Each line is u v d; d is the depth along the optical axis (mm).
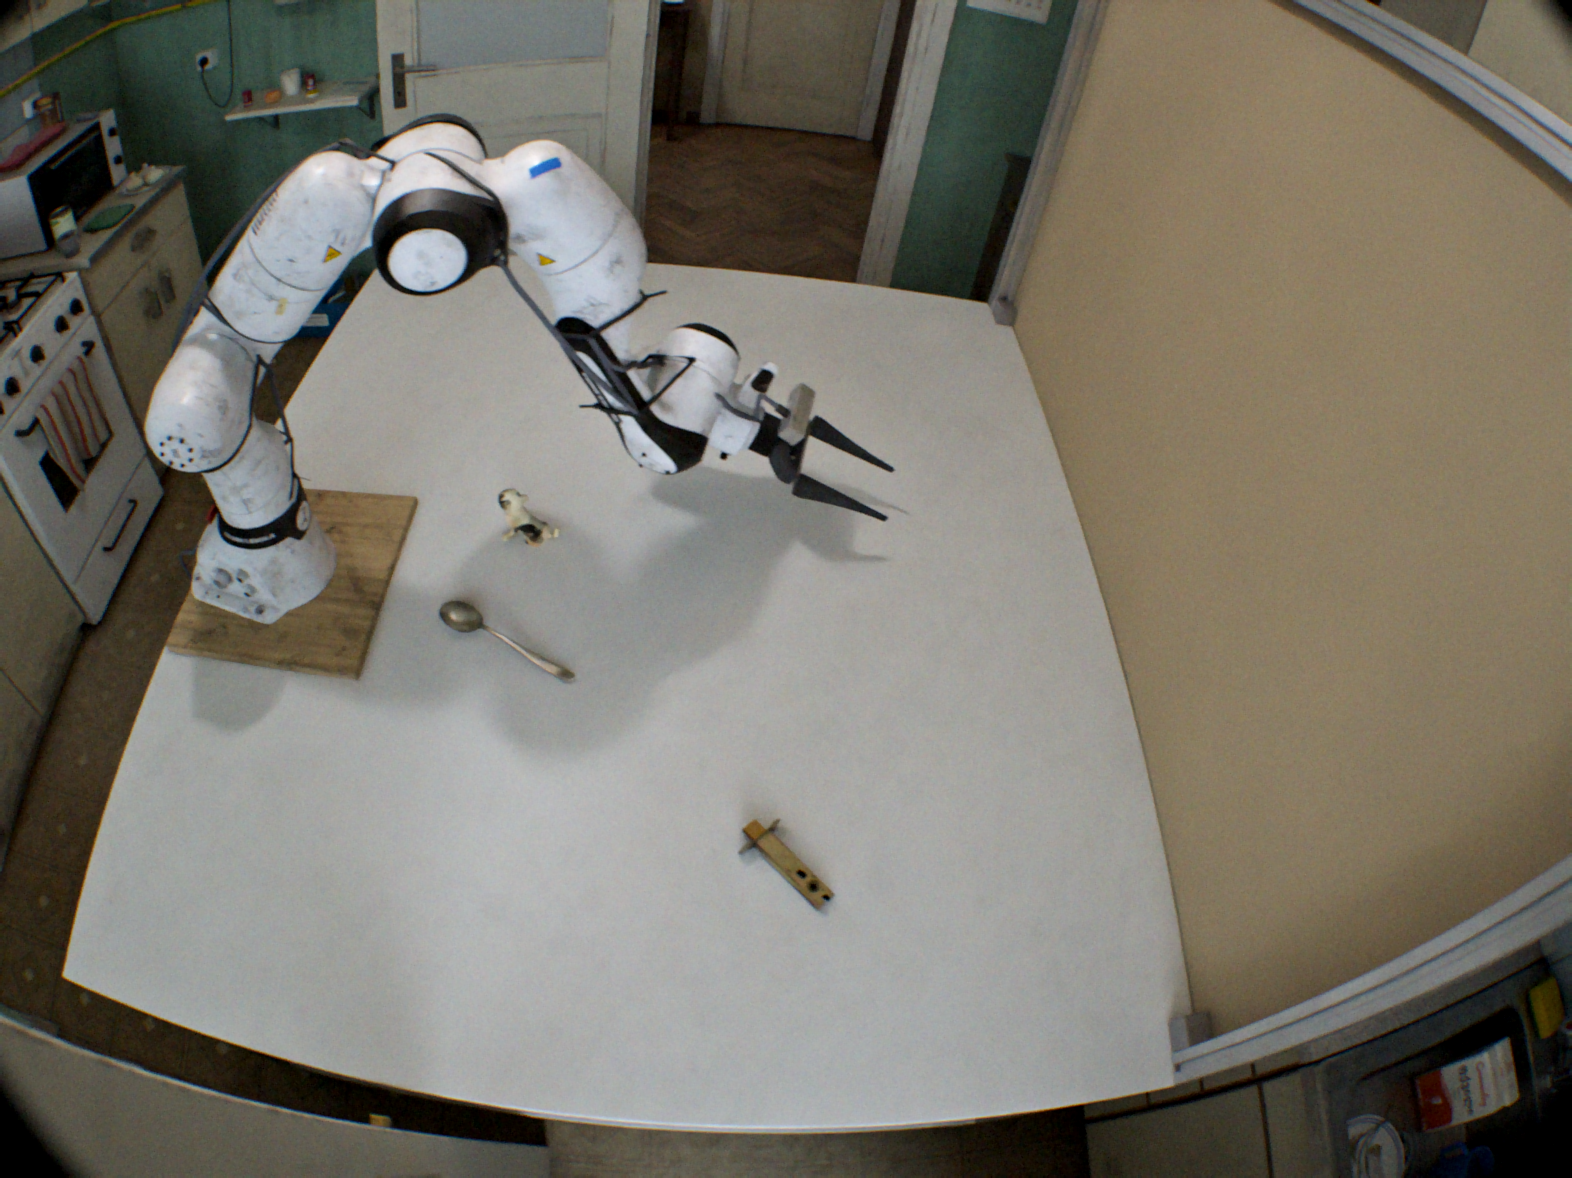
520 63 2089
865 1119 692
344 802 831
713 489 1223
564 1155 1243
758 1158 1294
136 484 1902
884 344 1528
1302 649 725
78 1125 153
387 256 623
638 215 2687
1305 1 604
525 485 1180
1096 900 876
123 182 1795
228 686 891
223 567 913
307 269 649
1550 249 397
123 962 633
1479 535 497
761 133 4309
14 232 1431
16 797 1381
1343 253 663
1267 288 801
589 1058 701
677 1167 1262
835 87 4195
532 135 2287
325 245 640
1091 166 1263
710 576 1118
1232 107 834
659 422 913
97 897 670
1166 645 997
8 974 1113
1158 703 999
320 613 969
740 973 784
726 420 1054
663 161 3898
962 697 1044
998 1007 783
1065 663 1099
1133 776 993
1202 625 918
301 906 740
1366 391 643
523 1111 1110
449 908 778
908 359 1507
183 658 901
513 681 971
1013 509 1283
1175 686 963
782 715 995
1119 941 843
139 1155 182
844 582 1142
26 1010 1079
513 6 1951
